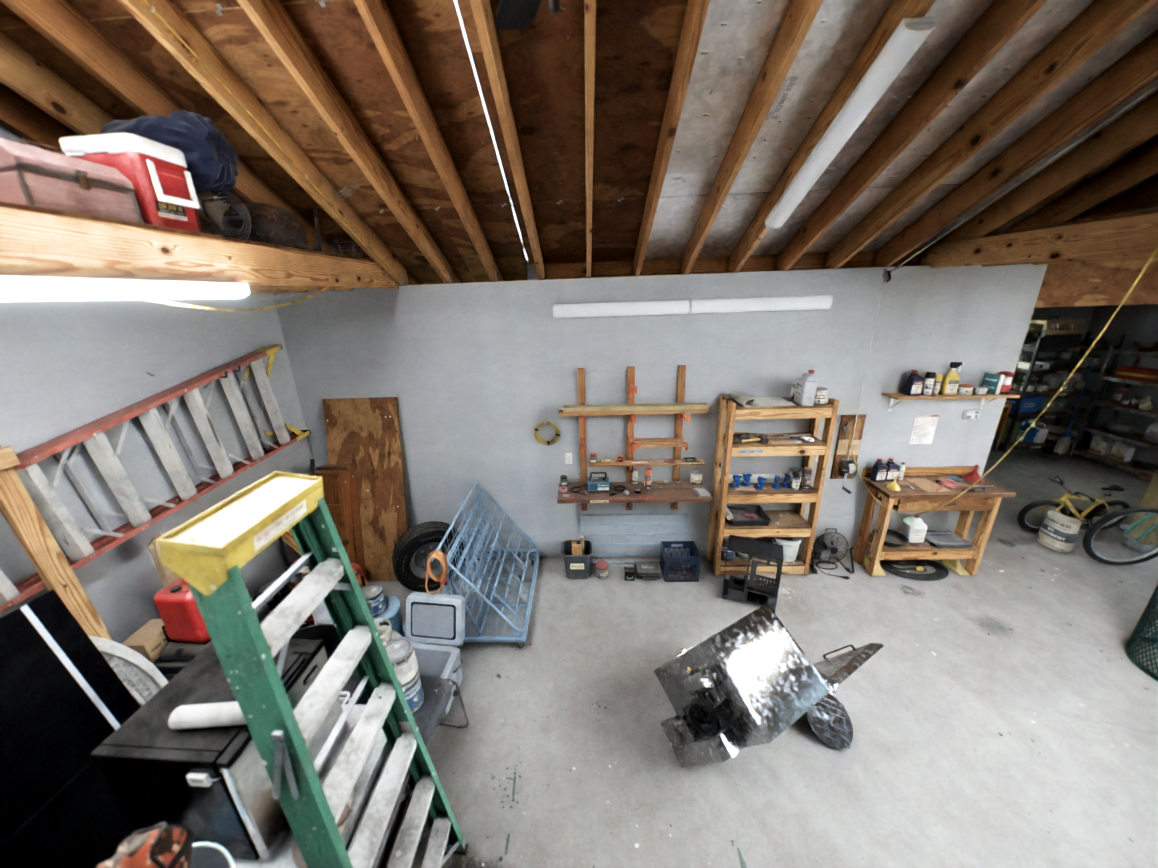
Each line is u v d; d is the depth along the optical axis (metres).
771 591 3.439
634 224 2.979
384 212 2.799
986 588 3.622
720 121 2.119
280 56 1.583
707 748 2.099
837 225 3.024
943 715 2.573
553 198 2.688
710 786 2.254
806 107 2.044
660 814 2.141
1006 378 3.392
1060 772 2.245
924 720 2.549
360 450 3.857
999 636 3.128
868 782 2.242
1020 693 2.688
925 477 3.786
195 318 2.825
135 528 2.339
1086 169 2.262
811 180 2.224
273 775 1.115
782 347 3.517
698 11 1.453
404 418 3.859
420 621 2.889
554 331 3.548
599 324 3.515
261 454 3.203
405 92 1.742
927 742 2.425
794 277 3.335
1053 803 2.113
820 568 3.968
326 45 1.716
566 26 1.660
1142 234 2.012
